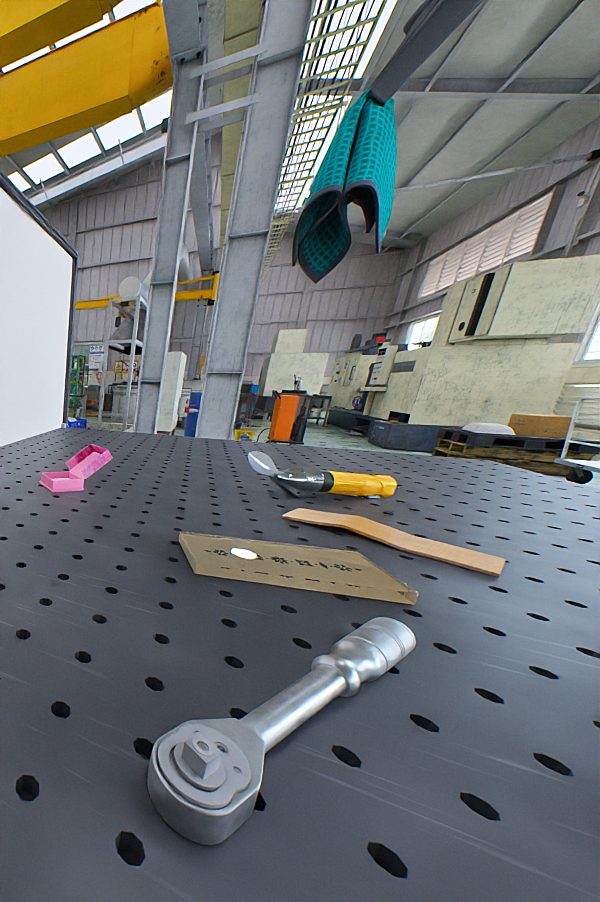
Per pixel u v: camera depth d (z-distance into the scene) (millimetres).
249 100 3311
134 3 6755
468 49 6678
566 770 196
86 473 671
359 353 8007
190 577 381
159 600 339
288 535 492
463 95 7292
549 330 4699
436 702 234
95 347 13420
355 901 143
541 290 4663
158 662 264
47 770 189
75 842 160
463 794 183
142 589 357
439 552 438
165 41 4179
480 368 5375
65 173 11482
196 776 165
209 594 350
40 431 1395
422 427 5812
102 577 377
